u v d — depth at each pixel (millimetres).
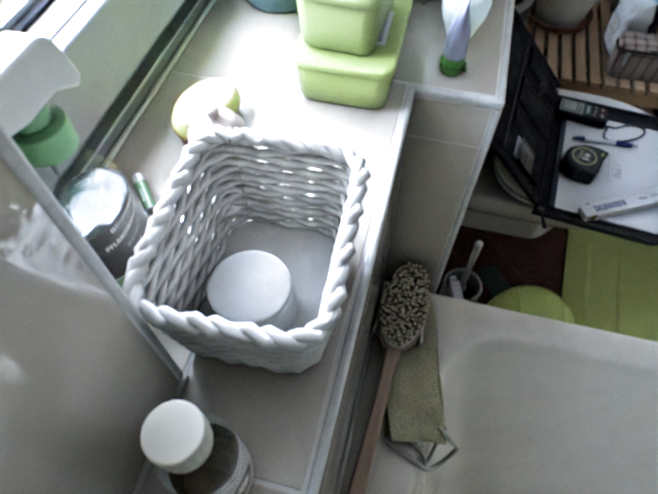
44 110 274
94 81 418
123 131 483
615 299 1438
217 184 384
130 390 284
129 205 354
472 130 547
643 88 1261
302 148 350
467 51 554
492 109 519
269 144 353
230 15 592
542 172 1067
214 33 574
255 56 551
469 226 1439
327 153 351
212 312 376
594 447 846
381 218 432
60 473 233
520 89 1053
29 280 187
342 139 483
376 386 762
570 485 881
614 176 1085
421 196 657
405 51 554
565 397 825
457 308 832
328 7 431
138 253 301
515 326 814
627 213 1032
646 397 796
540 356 807
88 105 417
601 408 819
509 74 1039
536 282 1475
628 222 1019
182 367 362
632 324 1396
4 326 180
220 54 553
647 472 842
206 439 225
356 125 493
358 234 423
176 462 214
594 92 1298
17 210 175
